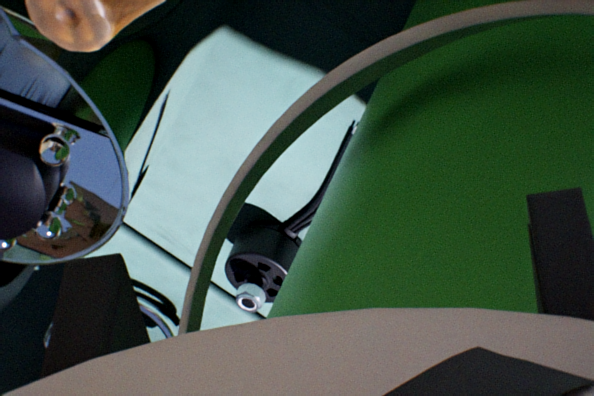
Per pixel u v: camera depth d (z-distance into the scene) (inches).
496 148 10.39
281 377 3.02
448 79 11.52
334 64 16.25
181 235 19.17
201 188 18.39
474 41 11.70
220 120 17.43
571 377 2.98
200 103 17.33
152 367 3.17
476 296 9.32
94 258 4.50
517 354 3.05
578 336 3.16
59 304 4.34
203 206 18.63
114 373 3.22
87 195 13.94
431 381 2.90
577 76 10.68
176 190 18.57
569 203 4.27
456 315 3.22
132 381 3.14
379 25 15.66
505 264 9.44
